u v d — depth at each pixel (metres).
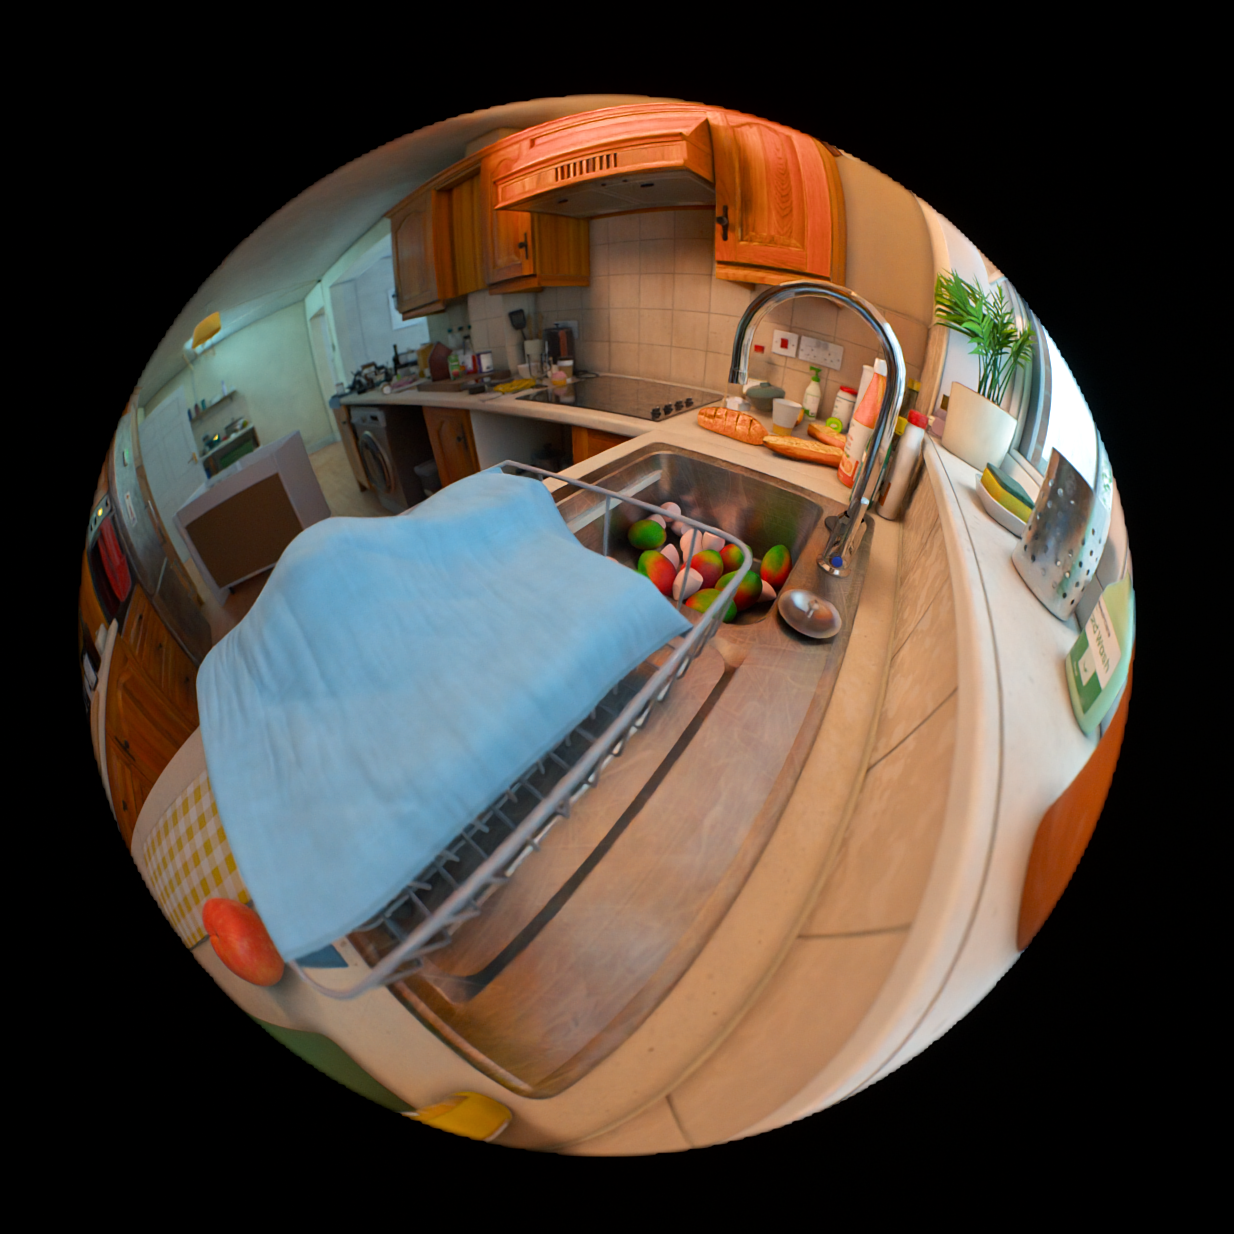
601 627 0.260
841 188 0.353
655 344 1.234
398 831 0.163
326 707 0.205
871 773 0.248
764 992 0.153
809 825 0.243
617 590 0.284
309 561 0.211
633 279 1.077
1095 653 0.081
